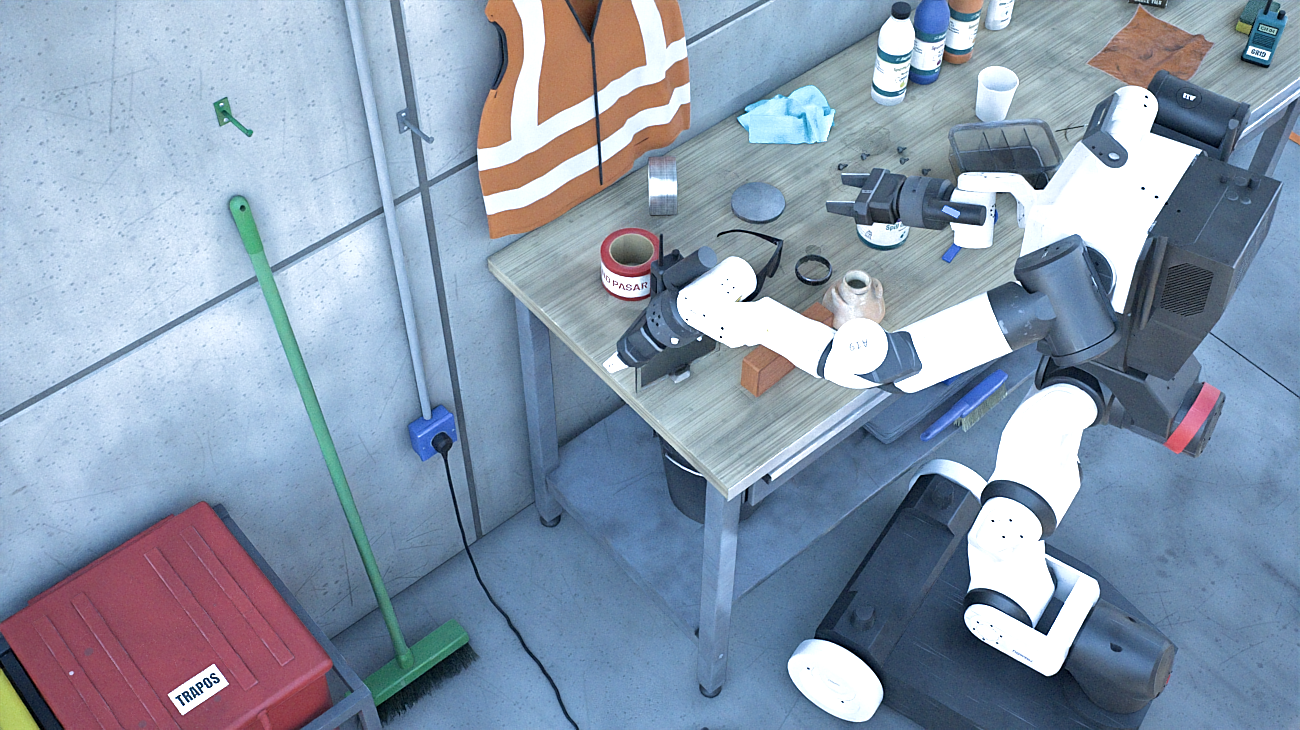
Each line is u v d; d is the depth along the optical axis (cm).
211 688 236.9
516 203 265.7
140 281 226.9
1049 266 204.0
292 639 242.6
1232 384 374.7
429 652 312.4
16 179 201.4
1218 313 212.4
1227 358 379.8
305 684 239.1
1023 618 295.4
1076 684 302.2
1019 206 262.5
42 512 242.8
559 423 334.3
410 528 319.5
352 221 250.0
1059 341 207.4
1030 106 308.6
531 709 317.0
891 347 211.5
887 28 295.3
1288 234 407.1
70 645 241.1
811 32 306.9
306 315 256.5
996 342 208.5
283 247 242.9
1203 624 332.7
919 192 261.3
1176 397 237.9
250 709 235.0
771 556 316.9
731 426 256.9
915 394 338.3
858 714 310.0
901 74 301.6
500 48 242.2
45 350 222.7
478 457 320.4
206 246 231.6
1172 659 292.8
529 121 254.7
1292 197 415.8
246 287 243.4
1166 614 334.1
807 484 328.3
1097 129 207.9
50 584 254.6
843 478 329.5
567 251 281.2
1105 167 215.6
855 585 315.1
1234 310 389.8
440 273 274.6
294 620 244.8
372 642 325.9
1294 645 330.0
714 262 226.2
